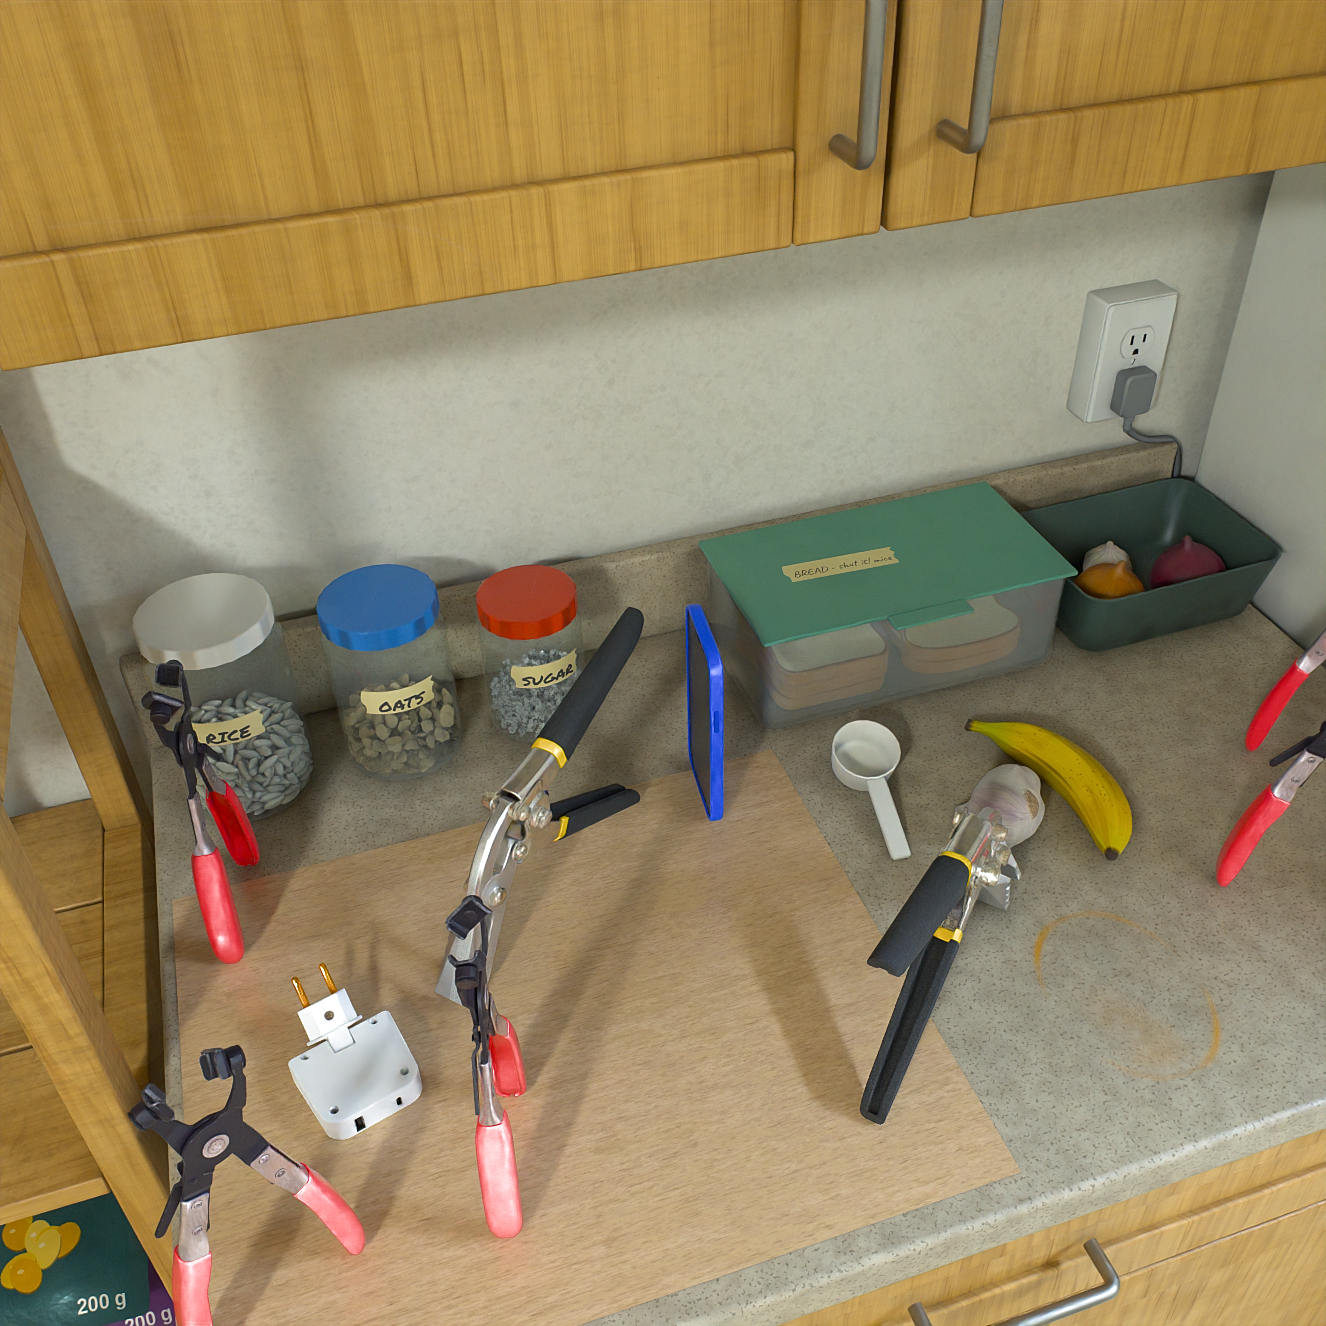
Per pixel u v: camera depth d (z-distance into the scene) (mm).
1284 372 1148
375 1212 782
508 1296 741
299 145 585
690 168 642
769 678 1130
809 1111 826
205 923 900
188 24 543
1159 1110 820
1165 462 1281
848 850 996
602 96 614
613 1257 756
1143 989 891
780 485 1193
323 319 629
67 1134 884
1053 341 1195
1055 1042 861
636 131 629
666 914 952
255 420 999
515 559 1149
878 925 940
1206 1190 900
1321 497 1138
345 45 567
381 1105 820
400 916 957
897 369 1158
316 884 983
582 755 1086
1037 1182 786
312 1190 698
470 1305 737
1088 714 1108
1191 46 695
